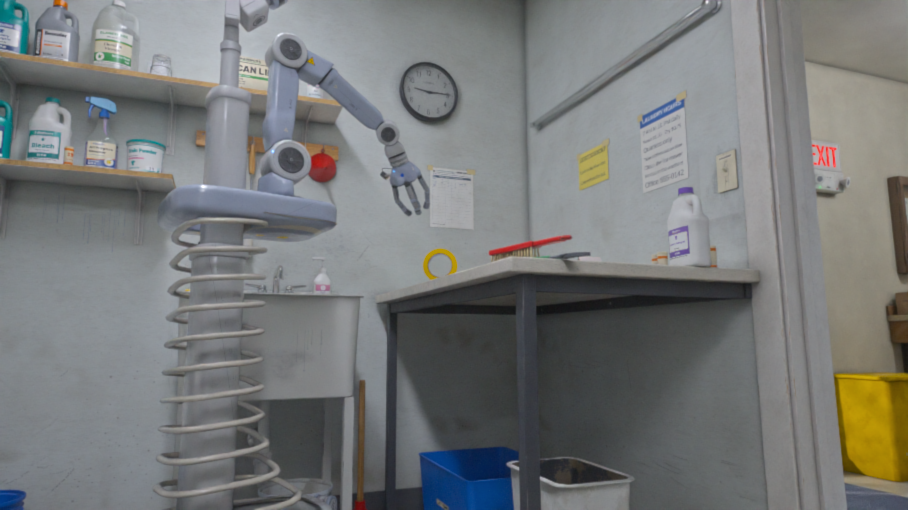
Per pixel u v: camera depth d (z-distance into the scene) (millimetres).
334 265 2483
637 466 2039
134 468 2129
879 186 3817
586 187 2404
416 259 2619
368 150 2605
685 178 1887
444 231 2685
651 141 2047
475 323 2681
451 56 2817
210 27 2429
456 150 2761
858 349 3551
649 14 2095
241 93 1487
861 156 3793
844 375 3265
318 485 2020
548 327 2634
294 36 1614
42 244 2118
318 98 2326
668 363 1921
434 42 2794
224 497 1347
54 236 2134
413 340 2565
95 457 2092
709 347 1764
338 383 1899
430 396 2559
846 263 3613
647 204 2053
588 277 1443
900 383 3090
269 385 1823
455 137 2768
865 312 3616
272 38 2516
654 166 2026
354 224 2538
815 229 1602
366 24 2680
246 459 2264
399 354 2534
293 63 1603
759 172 1614
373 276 2538
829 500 1474
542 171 2751
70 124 2099
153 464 2152
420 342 2575
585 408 2341
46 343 2084
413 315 2579
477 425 2620
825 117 3719
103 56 2101
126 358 2165
